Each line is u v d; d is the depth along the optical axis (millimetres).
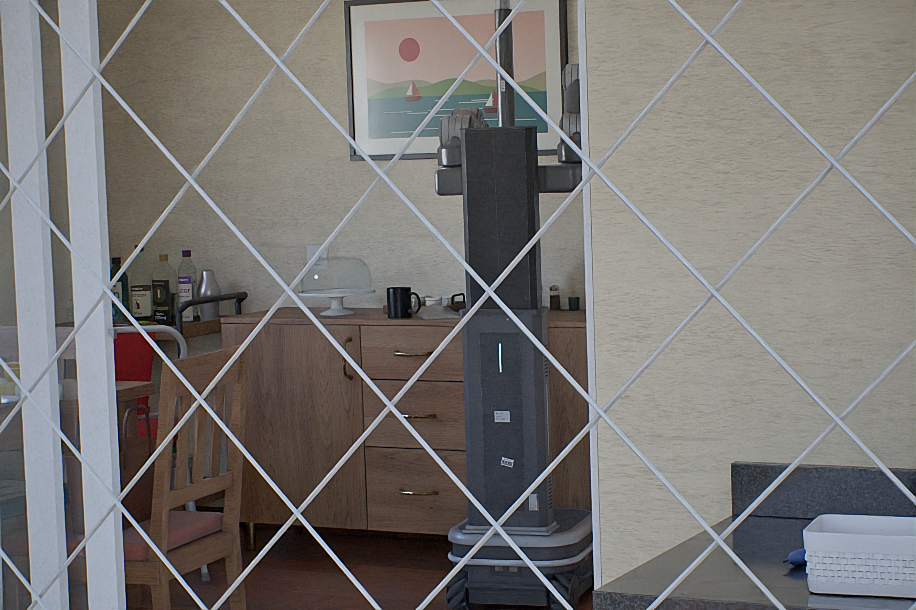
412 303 7004
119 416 5663
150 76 7598
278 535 653
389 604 6257
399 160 7163
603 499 2853
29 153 3303
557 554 5994
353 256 7281
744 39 2701
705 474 2782
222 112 7471
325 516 6937
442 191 6087
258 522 7060
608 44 2788
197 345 7614
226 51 7440
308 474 6952
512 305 5971
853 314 2669
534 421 5967
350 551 7076
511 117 6036
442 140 6194
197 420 5093
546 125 6881
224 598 665
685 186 2757
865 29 2629
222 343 7060
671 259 2775
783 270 2706
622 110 2787
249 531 7131
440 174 6084
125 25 7627
